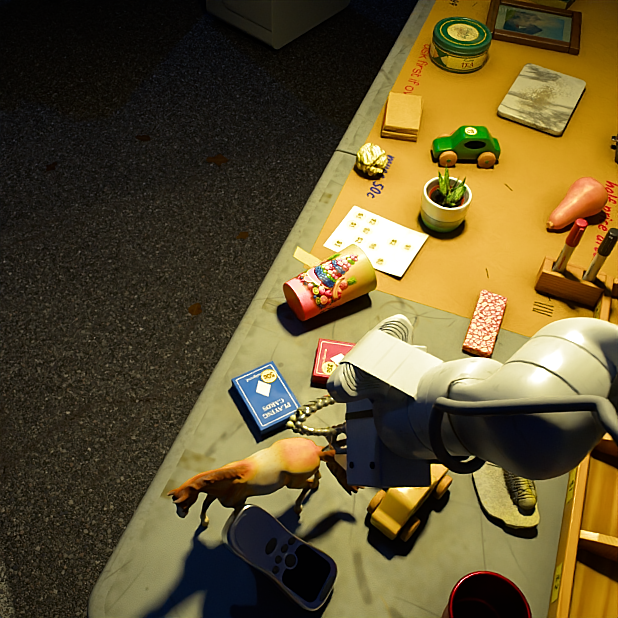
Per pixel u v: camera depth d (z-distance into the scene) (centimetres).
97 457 169.7
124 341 190.9
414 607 81.2
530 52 154.5
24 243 211.2
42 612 147.5
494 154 128.5
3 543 156.0
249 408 94.1
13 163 232.9
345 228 118.4
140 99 257.3
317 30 291.6
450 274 113.1
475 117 139.1
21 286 201.0
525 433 37.9
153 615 79.3
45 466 167.6
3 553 154.7
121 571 82.1
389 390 54.3
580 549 85.0
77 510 161.4
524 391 38.4
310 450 79.9
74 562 154.2
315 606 78.7
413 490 83.5
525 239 118.8
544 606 81.9
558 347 40.2
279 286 110.0
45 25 284.6
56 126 245.7
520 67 150.7
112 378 183.5
